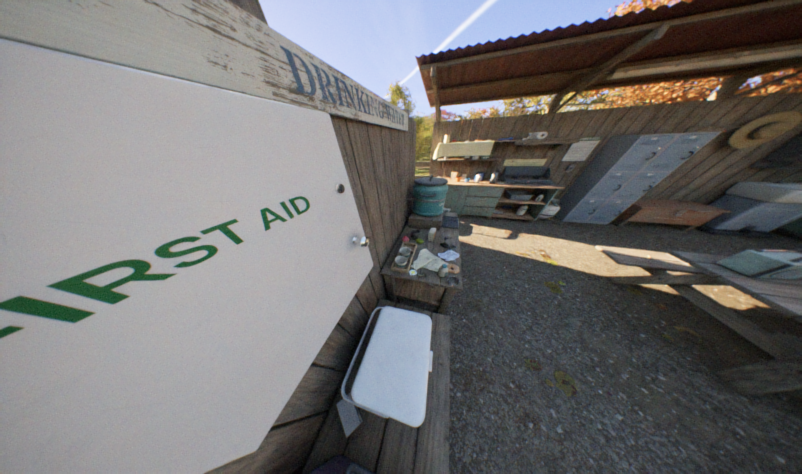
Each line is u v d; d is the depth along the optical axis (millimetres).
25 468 71
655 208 2112
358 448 565
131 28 139
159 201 92
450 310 1335
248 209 136
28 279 65
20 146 60
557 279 1578
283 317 190
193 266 110
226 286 130
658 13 993
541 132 2045
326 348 565
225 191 120
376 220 817
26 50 59
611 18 1036
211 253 118
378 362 572
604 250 1436
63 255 71
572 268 1701
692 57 1347
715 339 1073
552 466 684
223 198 119
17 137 60
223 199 119
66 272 72
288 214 172
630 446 720
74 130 69
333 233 255
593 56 1384
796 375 728
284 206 166
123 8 135
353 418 602
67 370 76
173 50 161
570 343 1087
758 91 3960
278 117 147
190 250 107
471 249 2069
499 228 2526
